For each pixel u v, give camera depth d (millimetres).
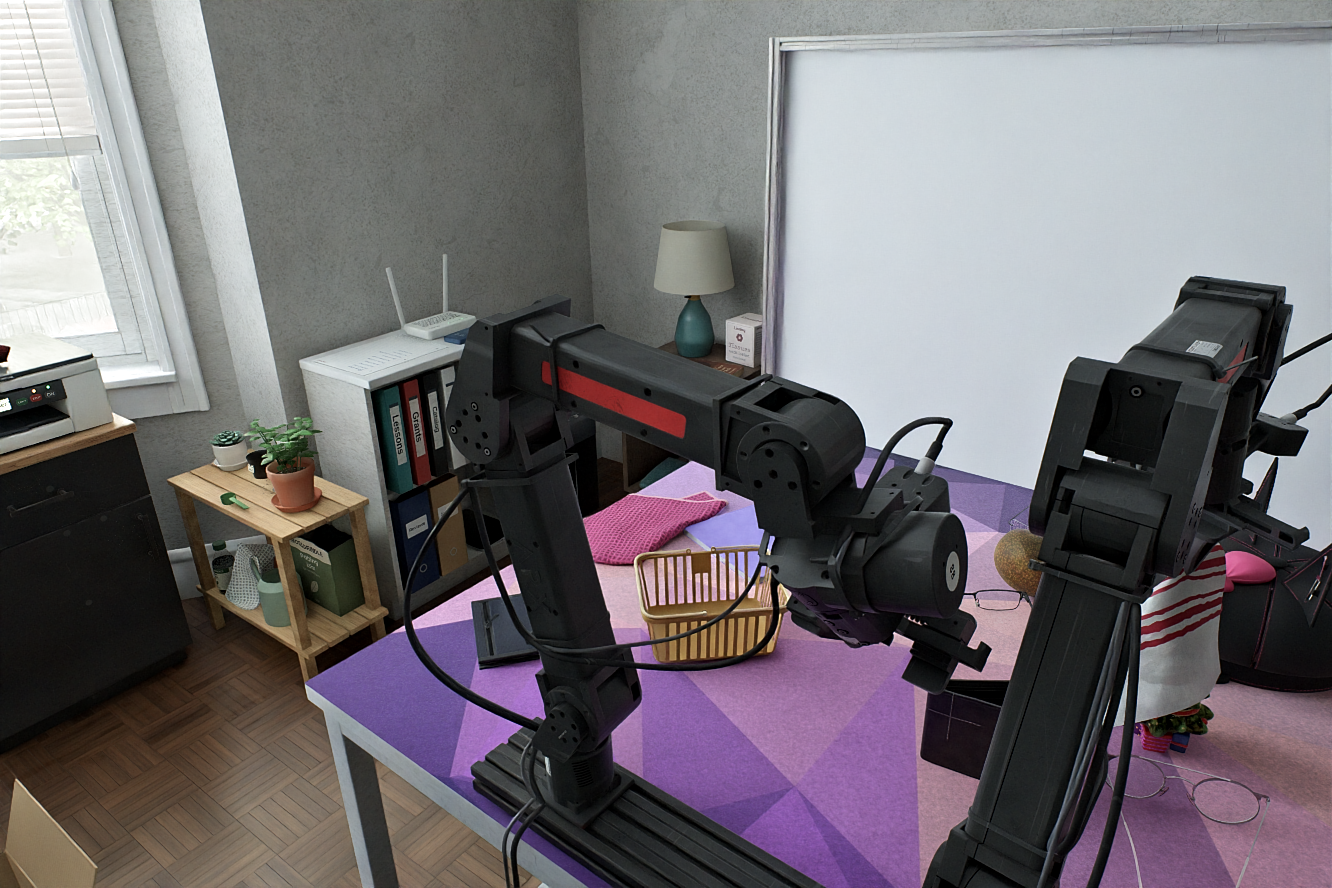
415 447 2382
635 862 755
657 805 812
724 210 2826
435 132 2573
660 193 2952
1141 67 1139
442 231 2673
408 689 1006
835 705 966
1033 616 562
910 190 1381
